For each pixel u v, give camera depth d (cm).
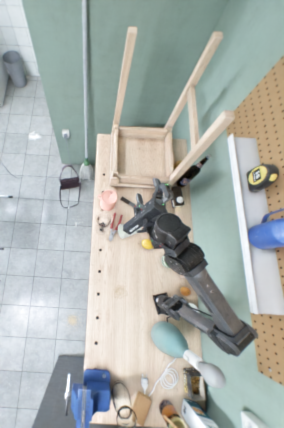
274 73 52.4
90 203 187.5
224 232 71.1
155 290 85.8
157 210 39.1
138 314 83.3
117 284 86.2
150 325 82.3
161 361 79.1
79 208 186.2
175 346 65.1
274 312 45.5
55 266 172.7
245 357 58.6
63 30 89.0
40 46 95.9
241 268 62.2
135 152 100.0
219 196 75.2
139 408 72.3
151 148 100.7
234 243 65.9
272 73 53.0
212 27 84.9
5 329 159.8
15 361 154.3
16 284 168.5
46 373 152.6
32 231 180.1
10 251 175.4
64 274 171.1
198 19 82.6
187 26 85.0
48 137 204.9
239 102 67.4
